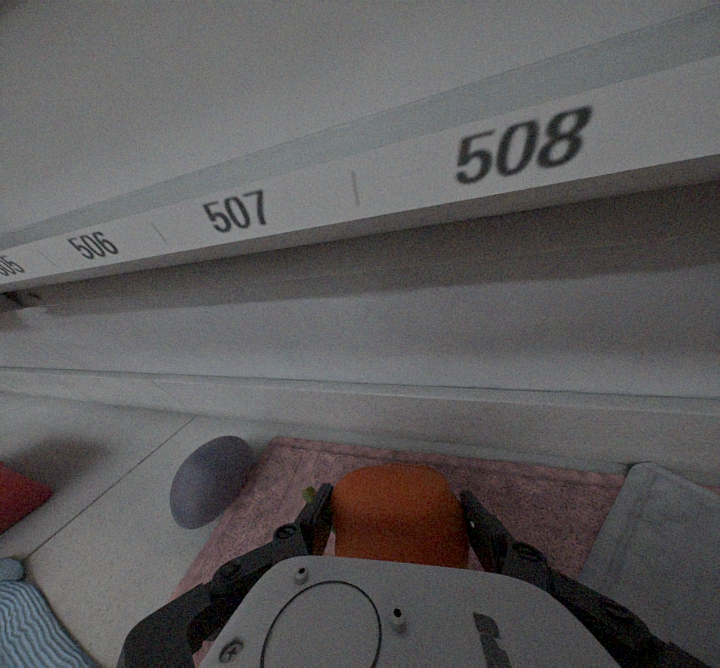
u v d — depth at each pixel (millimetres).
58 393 353
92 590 134
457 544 96
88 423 298
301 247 101
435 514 103
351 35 56
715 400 120
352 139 69
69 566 147
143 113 76
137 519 170
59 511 185
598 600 63
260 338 170
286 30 57
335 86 62
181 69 66
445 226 83
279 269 112
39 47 69
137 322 189
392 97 61
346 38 56
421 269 106
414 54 56
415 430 191
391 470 126
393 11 52
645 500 137
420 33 53
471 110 60
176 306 163
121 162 88
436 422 174
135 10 60
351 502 110
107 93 74
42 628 120
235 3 56
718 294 88
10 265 64
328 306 134
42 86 76
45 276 68
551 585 68
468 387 160
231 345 184
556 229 77
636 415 124
